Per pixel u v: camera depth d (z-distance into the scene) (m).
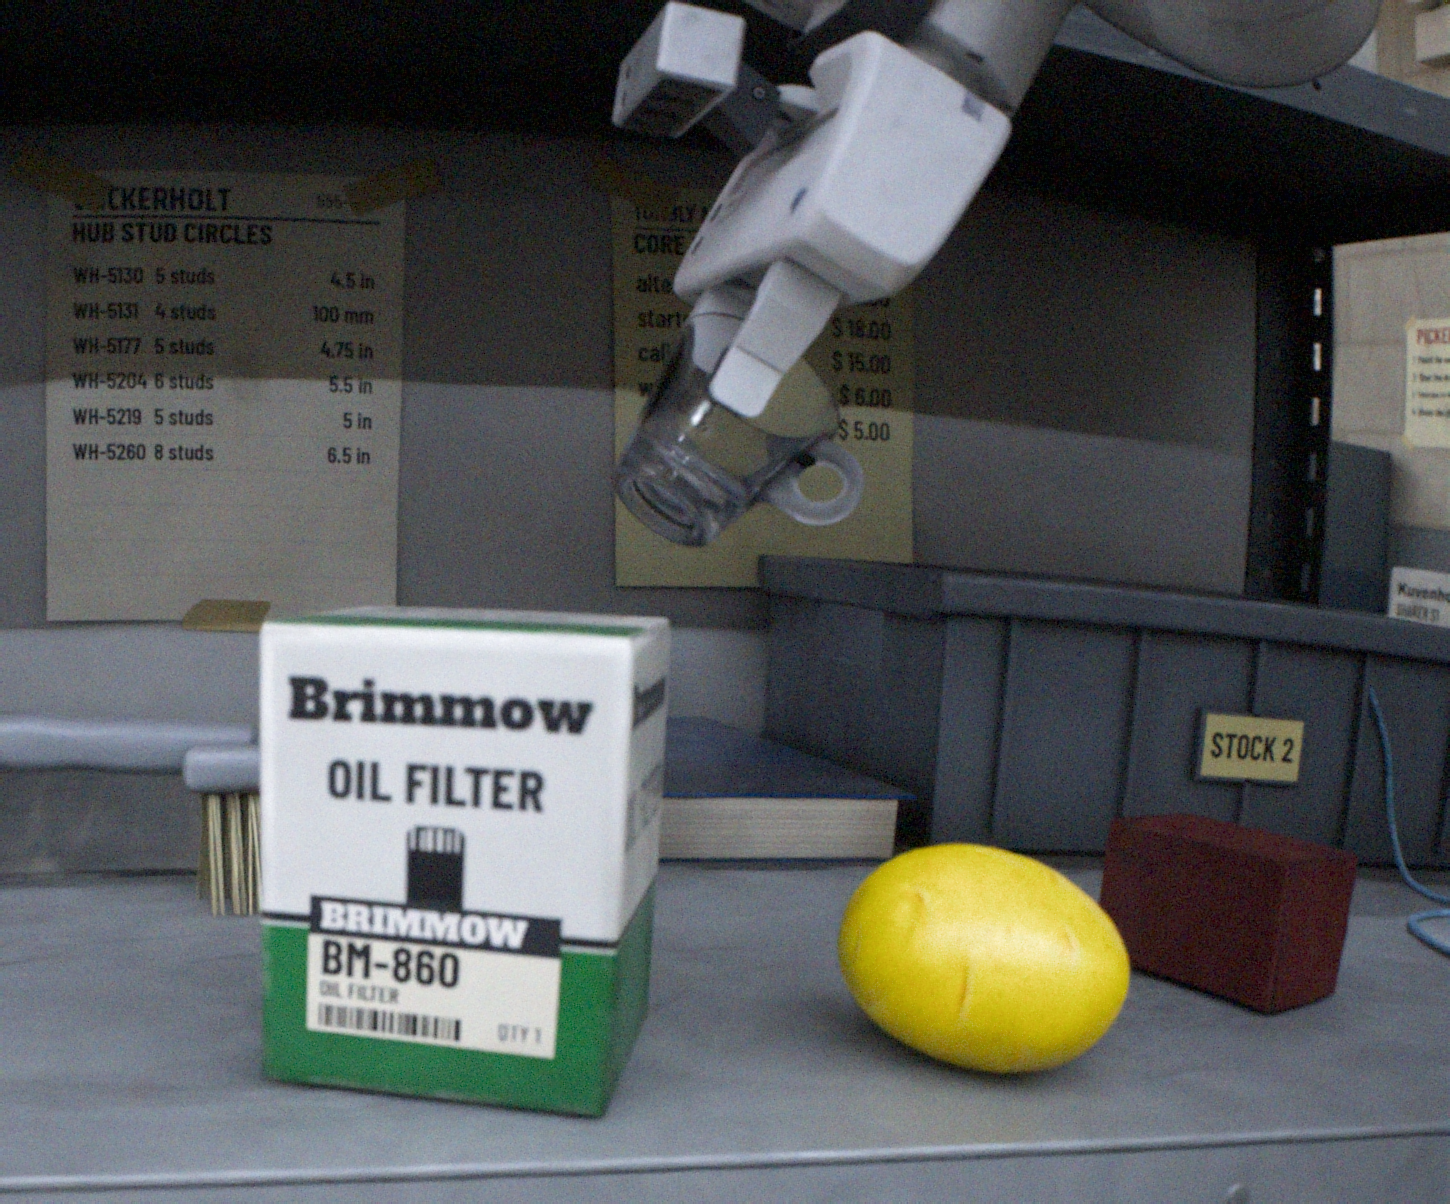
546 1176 0.363
